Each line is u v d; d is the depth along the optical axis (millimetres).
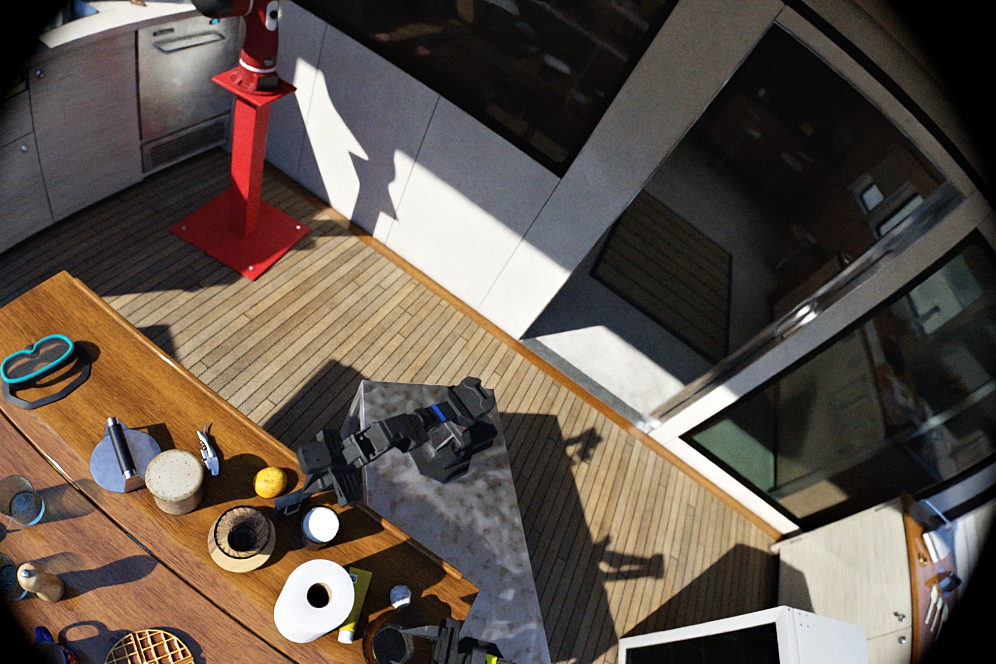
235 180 2101
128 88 1789
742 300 4313
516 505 1477
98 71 1606
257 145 1973
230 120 2482
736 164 6600
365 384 1501
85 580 814
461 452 1409
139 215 2162
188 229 2224
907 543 1859
